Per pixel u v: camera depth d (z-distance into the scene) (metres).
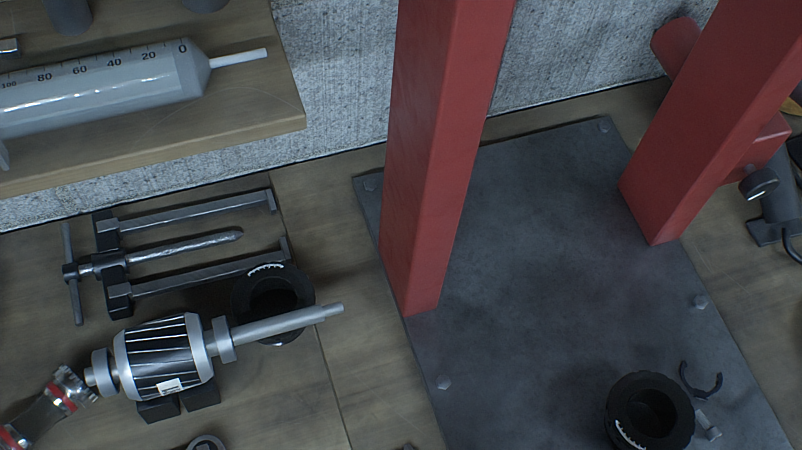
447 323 0.748
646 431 0.709
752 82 0.591
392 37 0.724
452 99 0.463
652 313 0.766
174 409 0.684
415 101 0.511
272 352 0.735
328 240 0.796
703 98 0.654
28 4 0.531
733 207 0.847
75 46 0.516
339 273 0.779
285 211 0.810
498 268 0.780
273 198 0.805
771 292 0.799
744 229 0.834
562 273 0.781
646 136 0.754
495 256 0.786
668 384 0.689
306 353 0.737
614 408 0.676
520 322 0.753
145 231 0.788
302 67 0.719
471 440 0.695
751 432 0.714
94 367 0.639
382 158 0.849
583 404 0.717
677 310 0.770
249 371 0.725
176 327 0.650
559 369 0.732
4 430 0.647
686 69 0.666
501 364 0.731
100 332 0.734
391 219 0.680
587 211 0.819
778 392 0.747
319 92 0.758
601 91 0.927
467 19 0.405
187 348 0.643
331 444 0.697
